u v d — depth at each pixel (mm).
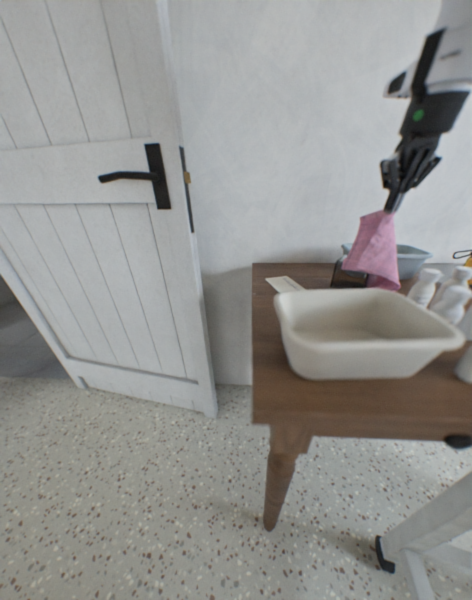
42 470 799
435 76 275
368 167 601
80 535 644
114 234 592
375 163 596
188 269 574
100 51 390
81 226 604
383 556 558
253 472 785
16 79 447
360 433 328
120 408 1030
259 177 628
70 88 432
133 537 639
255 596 542
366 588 551
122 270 654
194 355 759
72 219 599
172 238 536
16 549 620
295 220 687
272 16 464
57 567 589
